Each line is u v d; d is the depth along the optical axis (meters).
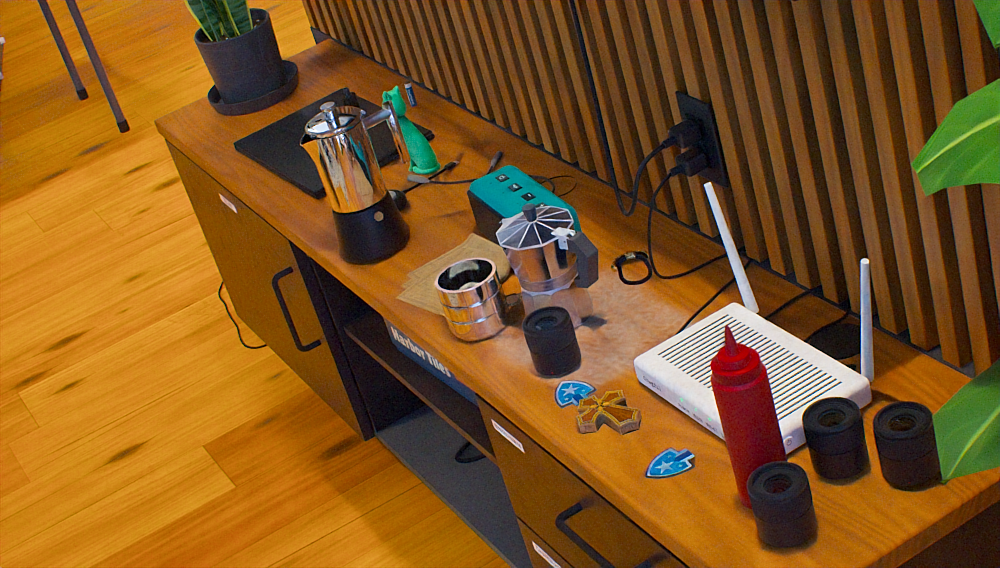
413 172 2.555
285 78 2.976
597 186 2.355
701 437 1.801
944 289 1.732
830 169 1.817
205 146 2.864
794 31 1.777
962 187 1.622
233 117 2.942
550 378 1.976
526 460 1.995
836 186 1.823
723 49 1.898
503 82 2.511
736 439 1.628
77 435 3.255
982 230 1.651
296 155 2.685
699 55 1.977
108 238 3.998
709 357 1.858
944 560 1.654
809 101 1.819
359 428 2.732
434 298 2.202
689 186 2.163
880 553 1.577
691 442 1.798
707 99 2.004
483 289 2.052
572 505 1.893
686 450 1.787
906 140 1.702
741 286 1.924
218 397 3.234
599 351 1.997
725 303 2.012
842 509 1.643
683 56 1.987
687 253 2.135
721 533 1.660
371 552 2.694
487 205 2.228
